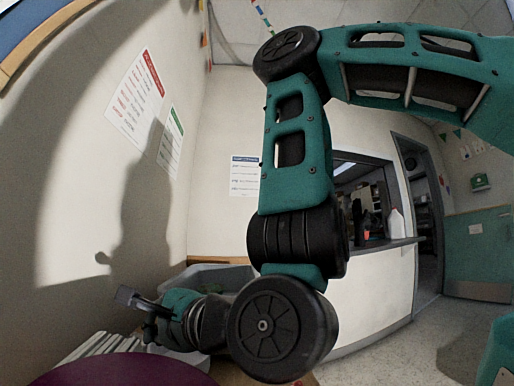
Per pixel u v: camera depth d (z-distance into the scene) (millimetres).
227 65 1248
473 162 934
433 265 1981
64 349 87
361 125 1255
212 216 921
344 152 1156
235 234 912
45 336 67
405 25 56
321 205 109
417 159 2293
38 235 105
